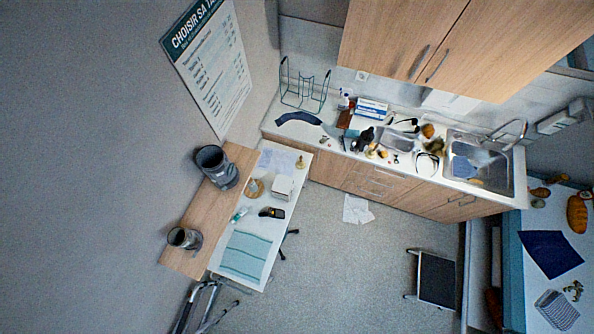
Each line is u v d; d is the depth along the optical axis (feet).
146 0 1.910
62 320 2.124
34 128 1.476
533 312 4.472
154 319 3.752
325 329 6.306
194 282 4.875
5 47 1.246
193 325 5.711
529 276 4.733
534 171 5.952
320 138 5.455
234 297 6.669
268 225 5.074
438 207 6.207
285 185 4.791
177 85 2.559
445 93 4.417
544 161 5.536
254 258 4.783
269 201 5.302
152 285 3.373
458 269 6.868
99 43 1.677
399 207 7.198
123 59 1.884
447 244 7.168
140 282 3.072
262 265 4.720
